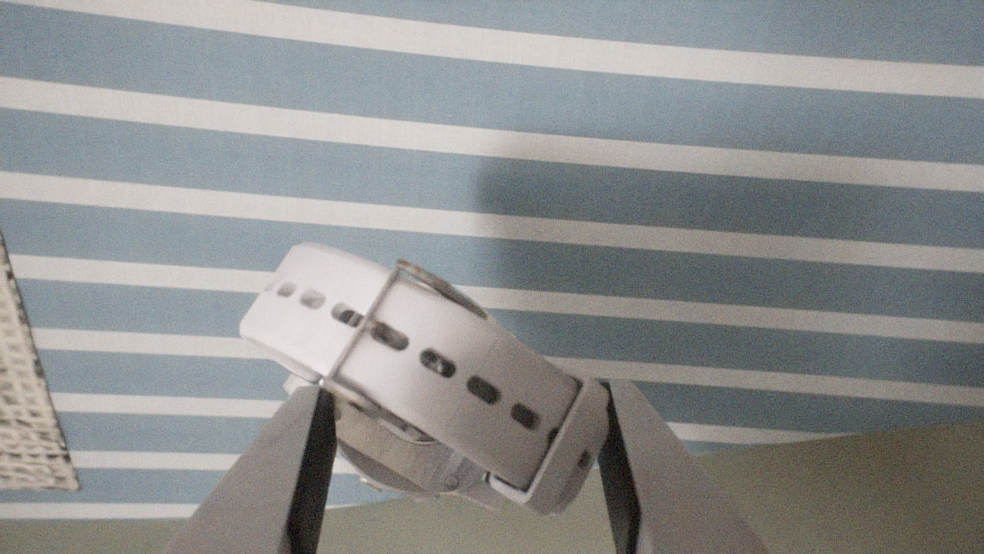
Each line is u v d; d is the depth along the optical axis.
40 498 0.382
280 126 0.279
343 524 0.470
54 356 0.334
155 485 0.380
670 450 0.141
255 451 0.139
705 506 0.130
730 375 0.353
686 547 0.123
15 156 0.284
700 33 0.265
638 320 0.334
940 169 0.297
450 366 0.121
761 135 0.287
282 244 0.307
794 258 0.318
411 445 0.162
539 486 0.120
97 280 0.314
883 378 0.356
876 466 0.555
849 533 0.508
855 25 0.266
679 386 0.356
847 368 0.352
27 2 0.255
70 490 0.377
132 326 0.327
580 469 0.130
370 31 0.261
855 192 0.302
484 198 0.298
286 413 0.147
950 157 0.295
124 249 0.306
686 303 0.329
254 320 0.131
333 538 0.462
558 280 0.321
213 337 0.332
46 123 0.277
